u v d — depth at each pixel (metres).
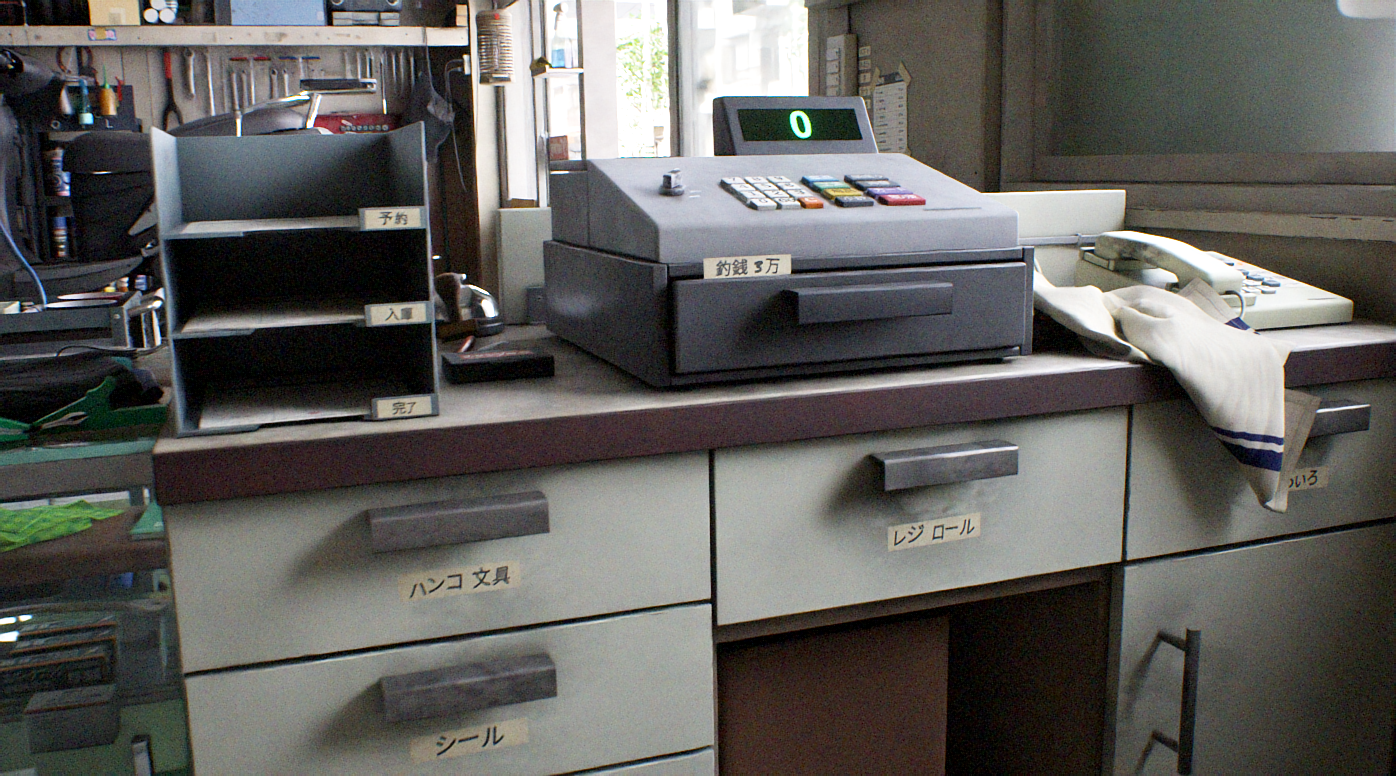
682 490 0.884
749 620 0.920
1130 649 1.052
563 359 1.065
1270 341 1.058
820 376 0.952
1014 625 1.183
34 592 2.696
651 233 0.889
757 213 0.924
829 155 1.118
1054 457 0.991
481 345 1.162
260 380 0.965
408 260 0.918
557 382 0.951
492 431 0.814
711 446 0.869
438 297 1.222
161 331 4.512
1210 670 1.089
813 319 0.882
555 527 0.855
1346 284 1.259
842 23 2.287
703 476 0.887
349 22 5.257
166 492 0.749
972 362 1.001
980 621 1.242
